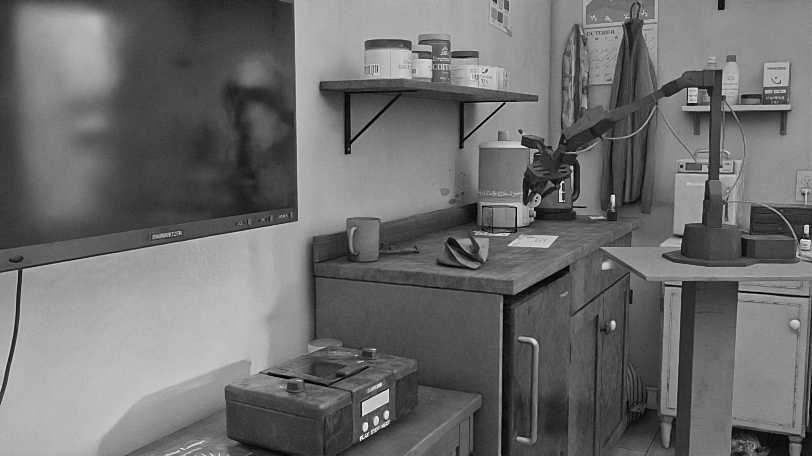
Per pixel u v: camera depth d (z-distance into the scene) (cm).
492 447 166.6
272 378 140.7
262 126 147.0
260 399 132.9
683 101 318.4
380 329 175.8
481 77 236.2
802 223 278.5
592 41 331.6
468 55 220.7
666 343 286.6
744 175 311.2
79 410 127.7
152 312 140.8
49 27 105.4
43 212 106.1
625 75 314.8
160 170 124.6
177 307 146.3
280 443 131.6
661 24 319.1
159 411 143.6
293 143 156.0
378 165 210.9
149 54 121.3
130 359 136.8
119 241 118.1
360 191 203.2
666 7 317.6
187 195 130.3
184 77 128.3
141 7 119.4
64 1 107.3
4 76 99.9
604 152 322.5
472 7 261.7
